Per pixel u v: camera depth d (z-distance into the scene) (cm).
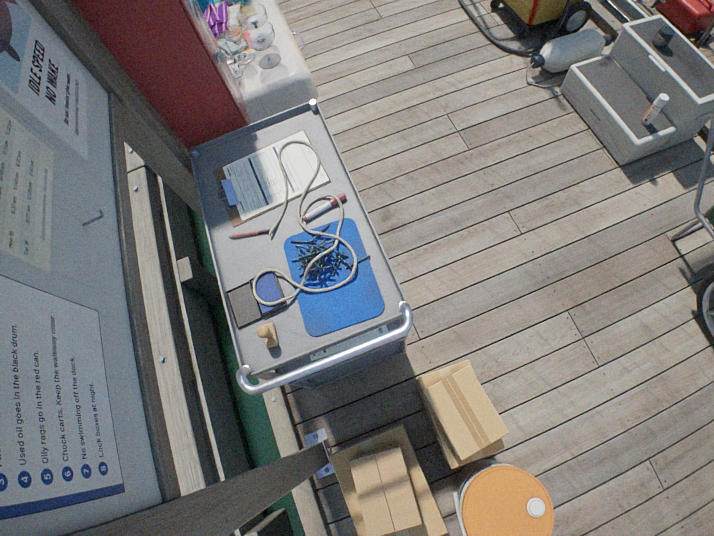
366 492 122.1
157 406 60.1
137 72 95.7
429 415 149.1
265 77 160.8
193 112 114.4
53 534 33.3
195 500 56.7
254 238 107.0
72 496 38.0
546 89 222.3
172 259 204.1
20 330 40.3
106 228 66.8
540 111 216.7
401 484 122.0
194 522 53.9
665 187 191.8
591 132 208.3
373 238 103.4
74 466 40.2
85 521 38.1
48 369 42.3
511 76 228.4
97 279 58.9
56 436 39.5
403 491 121.1
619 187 194.4
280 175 113.3
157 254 189.6
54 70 64.9
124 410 53.2
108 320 57.9
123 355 58.2
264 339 96.2
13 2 55.5
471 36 244.2
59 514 35.3
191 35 93.1
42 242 49.1
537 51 234.5
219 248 106.9
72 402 44.1
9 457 32.5
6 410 34.4
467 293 181.8
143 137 101.9
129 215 75.1
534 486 118.7
